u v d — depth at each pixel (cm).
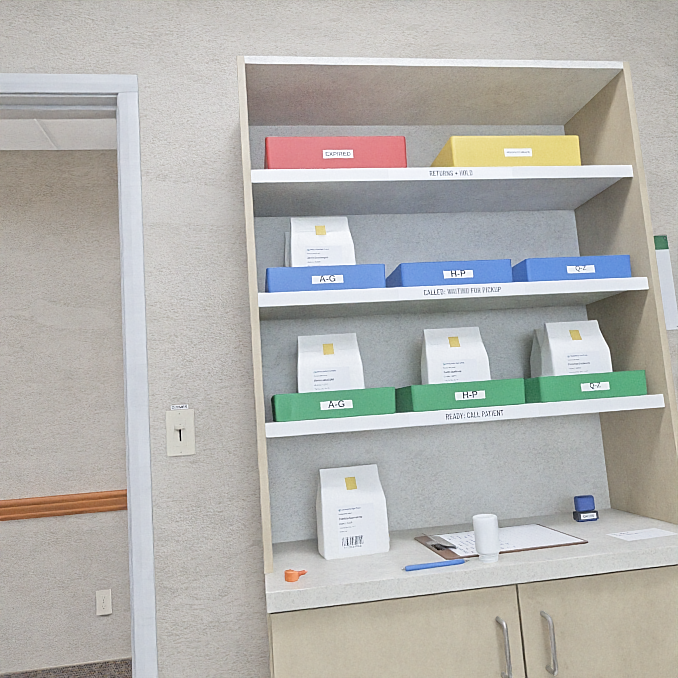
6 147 308.5
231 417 153.2
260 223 159.7
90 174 317.5
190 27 165.1
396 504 155.1
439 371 137.5
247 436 153.1
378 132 167.8
